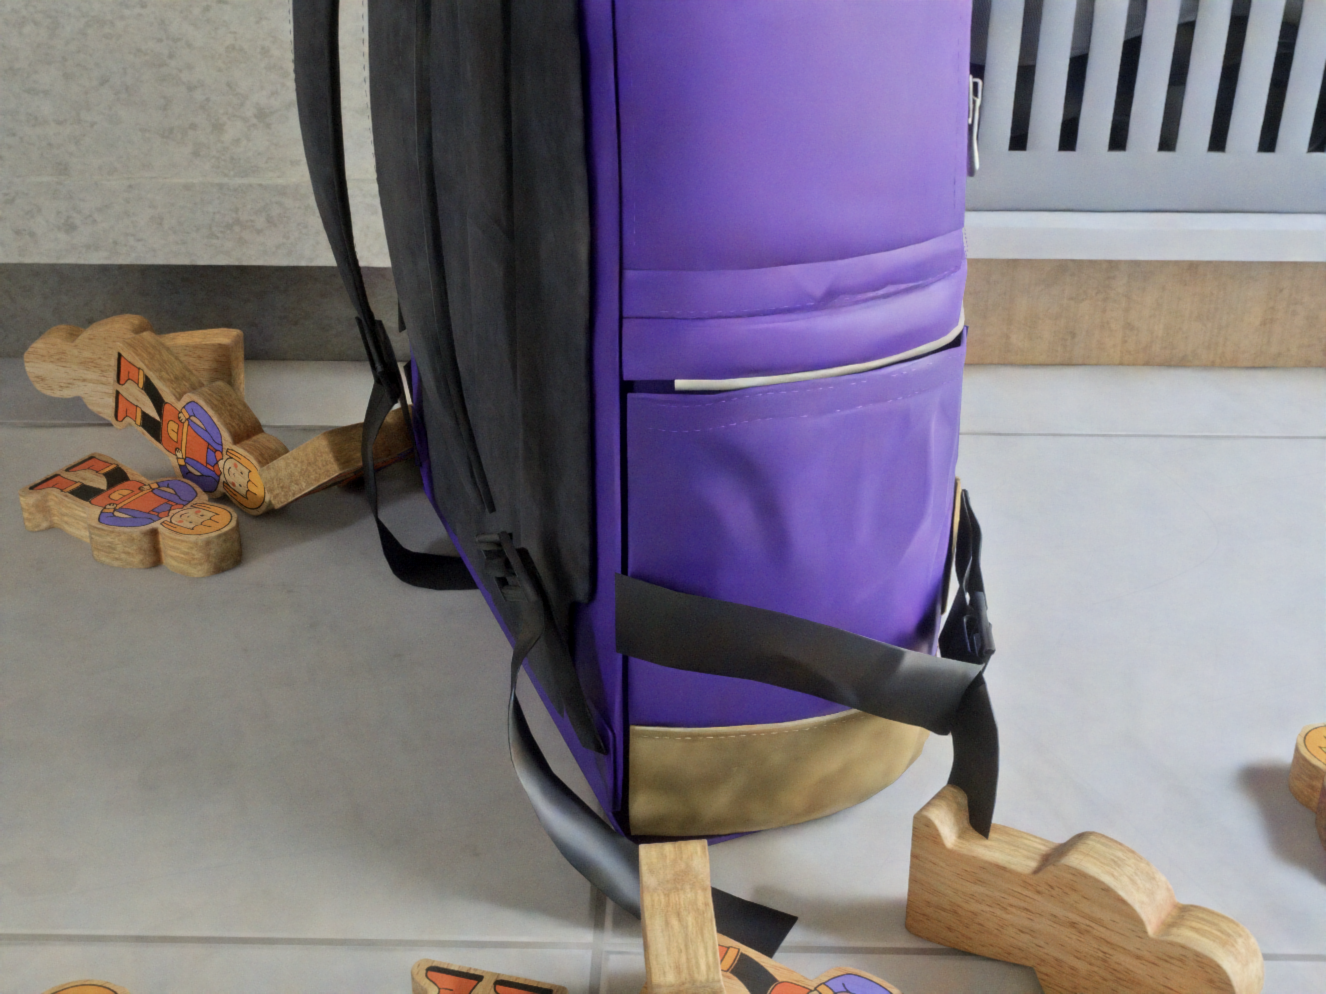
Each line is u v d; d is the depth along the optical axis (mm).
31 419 955
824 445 548
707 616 553
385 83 545
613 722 605
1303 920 602
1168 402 977
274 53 887
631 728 597
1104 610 782
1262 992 572
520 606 677
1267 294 1000
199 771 676
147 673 736
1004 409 969
